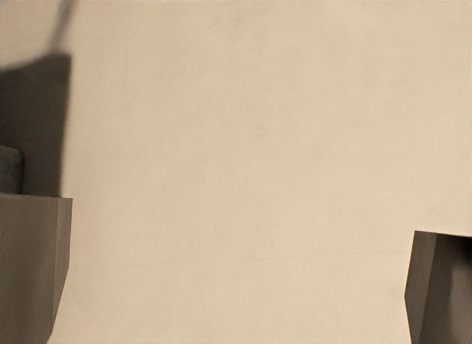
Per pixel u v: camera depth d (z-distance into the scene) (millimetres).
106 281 384
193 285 358
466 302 135
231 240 351
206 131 366
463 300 136
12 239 129
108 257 386
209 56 372
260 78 355
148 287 371
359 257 318
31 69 433
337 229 325
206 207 360
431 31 316
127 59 398
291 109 345
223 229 354
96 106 404
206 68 372
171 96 380
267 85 353
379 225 316
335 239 325
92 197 397
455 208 301
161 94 383
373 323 311
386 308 309
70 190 405
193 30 379
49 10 433
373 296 313
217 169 360
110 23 408
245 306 342
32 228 136
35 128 425
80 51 416
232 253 350
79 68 414
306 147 338
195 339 353
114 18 407
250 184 350
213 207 358
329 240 326
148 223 376
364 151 324
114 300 380
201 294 355
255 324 339
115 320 378
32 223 136
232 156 357
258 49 358
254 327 339
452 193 302
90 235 394
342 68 335
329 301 322
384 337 308
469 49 307
